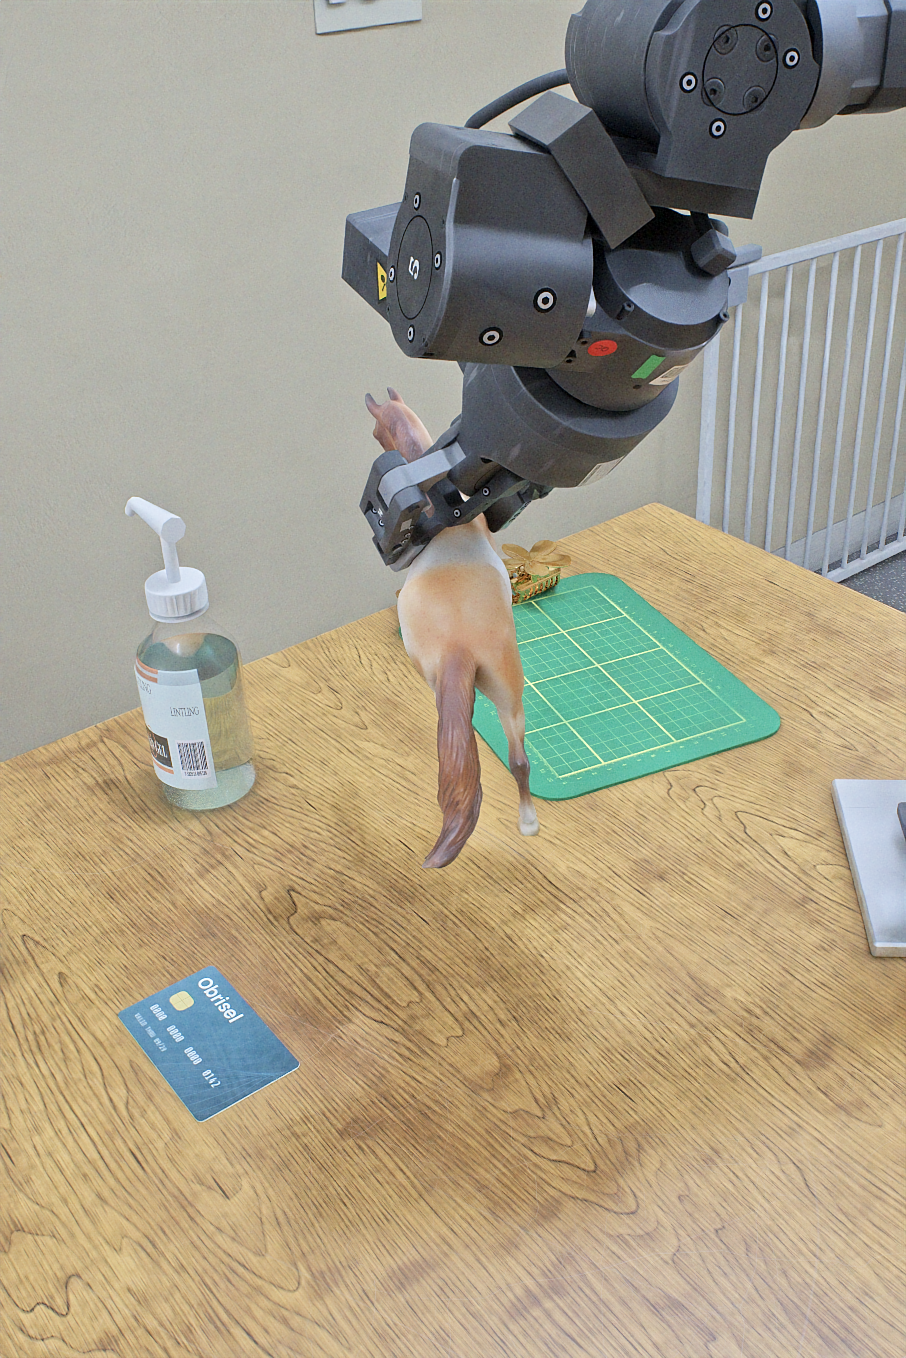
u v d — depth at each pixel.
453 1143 0.585
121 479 1.836
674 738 0.832
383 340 2.006
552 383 0.505
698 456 2.548
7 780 0.829
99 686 1.948
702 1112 0.593
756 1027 0.633
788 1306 0.512
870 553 2.865
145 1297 0.527
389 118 1.859
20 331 1.667
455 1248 0.541
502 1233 0.546
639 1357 0.497
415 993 0.663
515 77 1.957
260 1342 0.509
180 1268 0.538
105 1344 0.510
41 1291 0.531
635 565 1.031
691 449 2.528
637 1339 0.503
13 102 1.549
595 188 0.430
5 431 1.708
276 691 0.902
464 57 1.891
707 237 0.463
